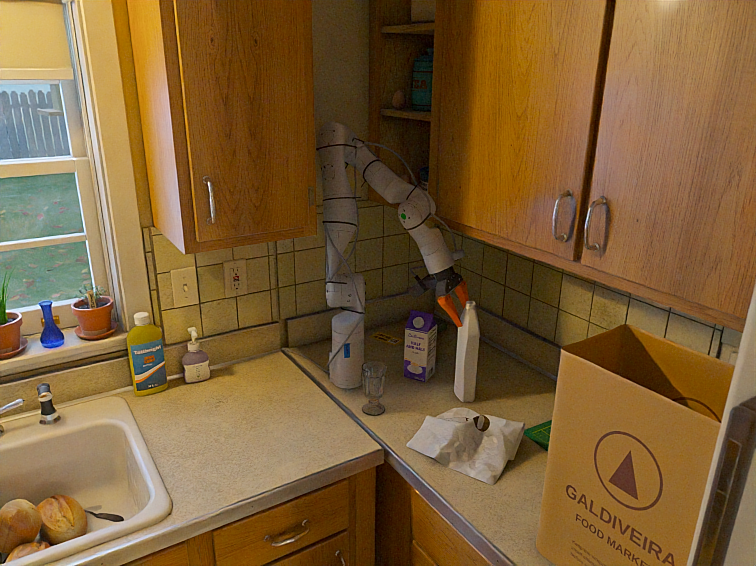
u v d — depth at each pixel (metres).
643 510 0.934
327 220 1.642
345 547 1.512
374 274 2.068
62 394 1.613
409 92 1.914
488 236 1.507
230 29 1.276
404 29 1.689
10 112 11.432
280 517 1.368
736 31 0.923
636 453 0.925
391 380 1.770
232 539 1.313
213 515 1.244
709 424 0.819
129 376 1.697
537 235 1.344
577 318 1.693
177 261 1.683
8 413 1.554
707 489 0.647
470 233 1.563
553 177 1.277
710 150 0.988
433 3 1.670
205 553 1.305
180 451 1.438
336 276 1.631
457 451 1.405
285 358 1.893
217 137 1.329
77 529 1.401
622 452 0.947
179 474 1.358
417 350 1.736
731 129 0.954
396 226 2.057
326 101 1.792
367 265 2.041
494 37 1.350
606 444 0.970
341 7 1.730
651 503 0.919
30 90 11.500
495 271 1.948
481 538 1.190
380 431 1.525
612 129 1.136
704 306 1.060
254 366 1.842
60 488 1.519
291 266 1.884
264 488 1.317
